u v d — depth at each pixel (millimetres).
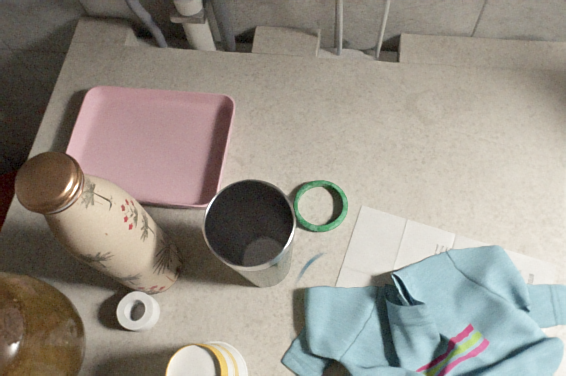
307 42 726
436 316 555
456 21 688
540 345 517
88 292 601
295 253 601
